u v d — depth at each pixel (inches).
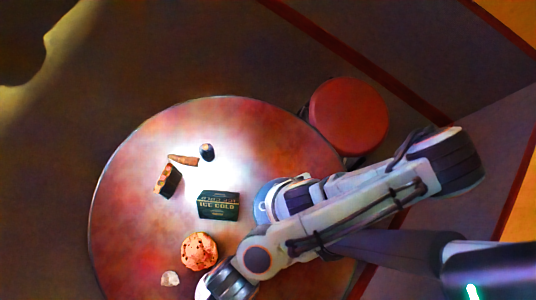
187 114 34.78
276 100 81.36
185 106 34.95
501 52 55.51
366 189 12.11
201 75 80.33
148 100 77.18
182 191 32.91
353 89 51.25
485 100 67.74
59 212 68.75
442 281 7.77
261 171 34.42
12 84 73.56
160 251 31.32
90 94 75.65
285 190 22.55
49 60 76.16
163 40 81.20
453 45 61.31
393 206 11.71
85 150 72.58
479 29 54.64
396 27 66.65
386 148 82.31
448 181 11.60
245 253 12.25
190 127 34.50
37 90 74.10
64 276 65.89
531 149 46.11
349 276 33.11
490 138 59.73
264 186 32.26
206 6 84.99
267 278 12.29
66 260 66.71
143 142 33.50
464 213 53.23
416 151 12.30
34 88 74.11
